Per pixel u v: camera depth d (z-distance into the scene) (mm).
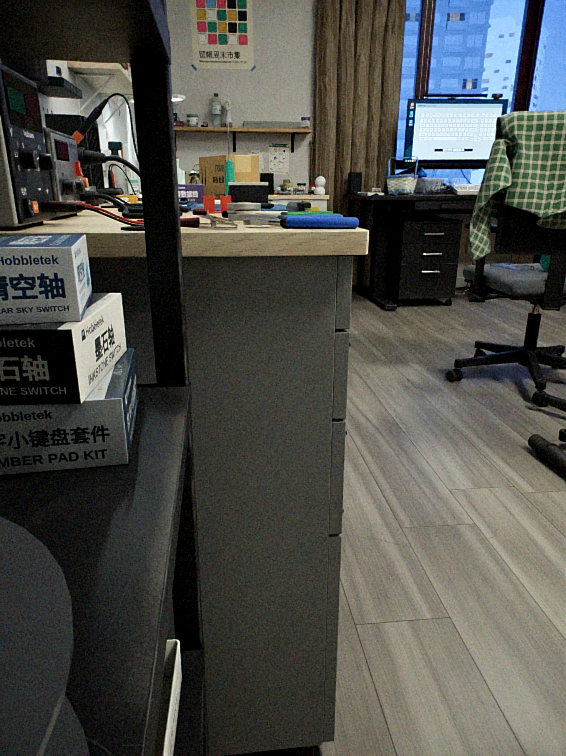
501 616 1117
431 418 2052
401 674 984
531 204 1921
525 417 2064
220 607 733
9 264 346
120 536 313
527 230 2012
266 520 699
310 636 766
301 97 4098
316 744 830
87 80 2012
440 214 4486
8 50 428
